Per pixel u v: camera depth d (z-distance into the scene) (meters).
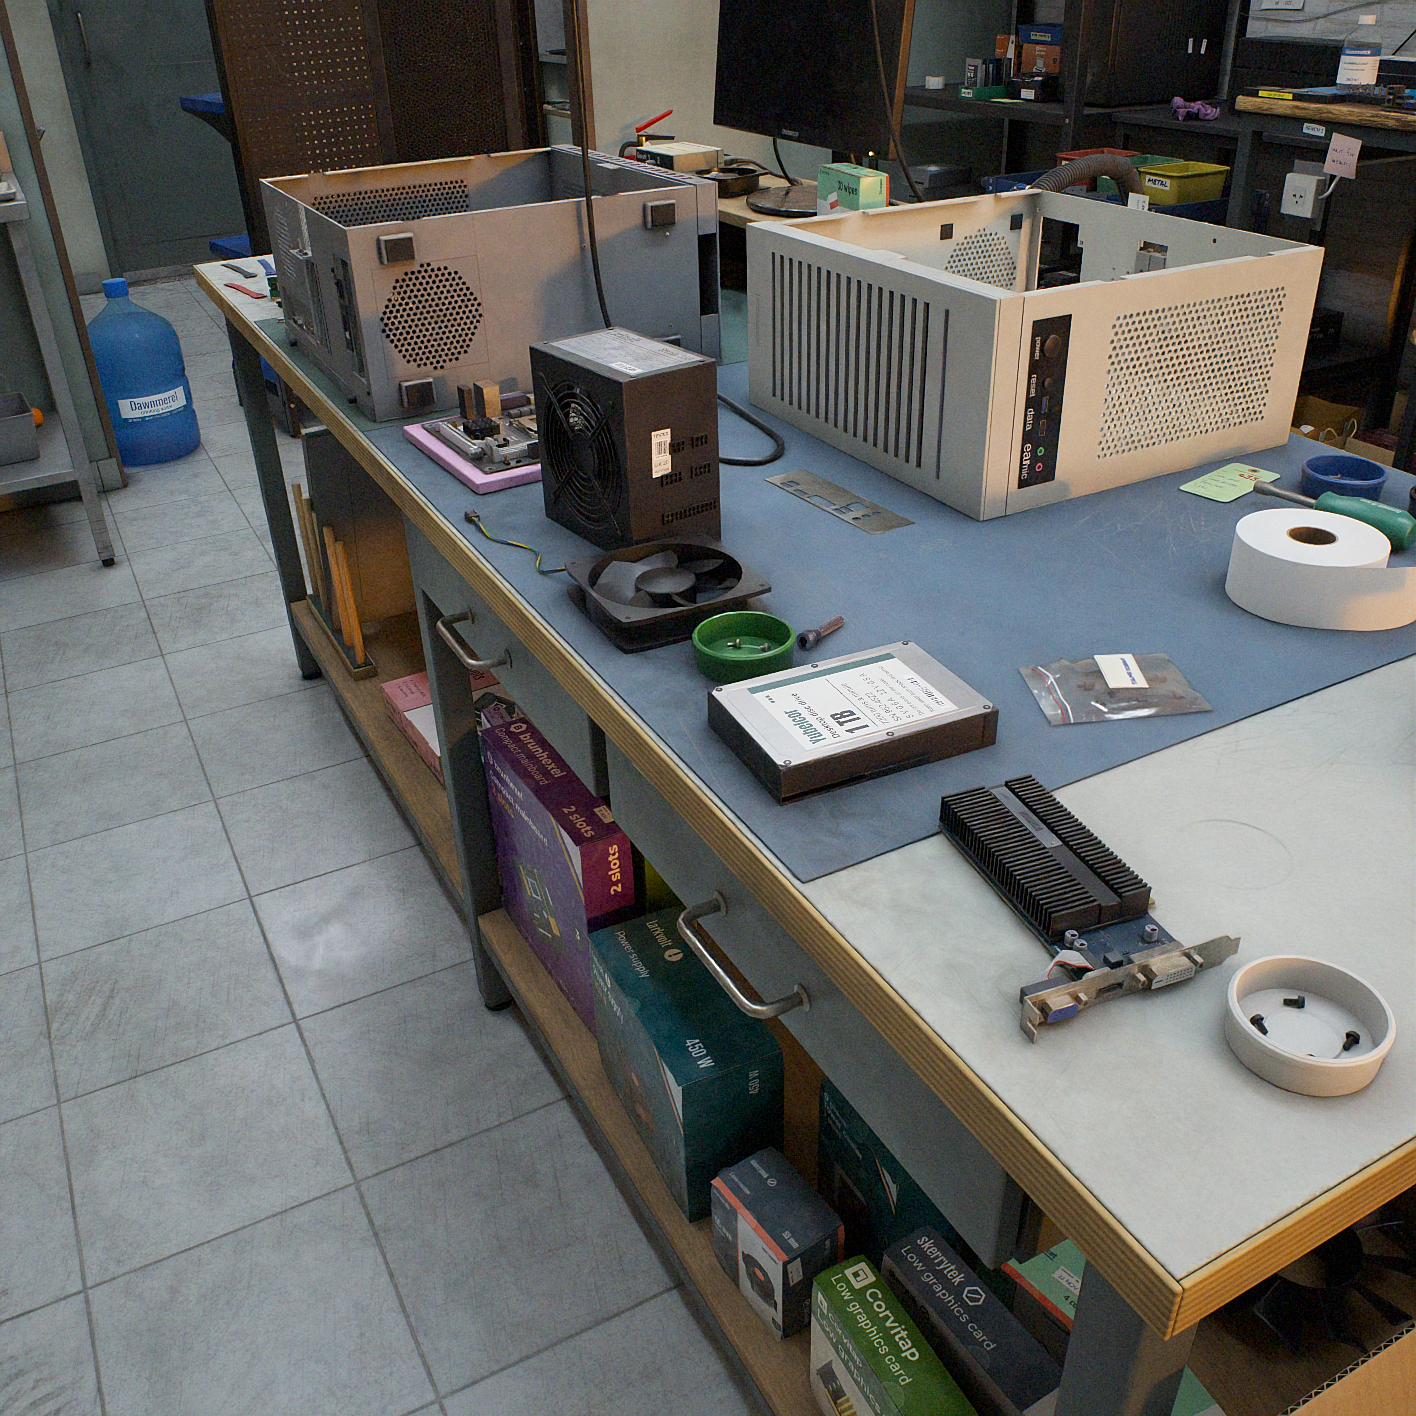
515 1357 1.289
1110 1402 0.588
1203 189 2.870
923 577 0.997
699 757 0.788
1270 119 2.421
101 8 5.250
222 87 3.317
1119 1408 0.583
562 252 1.381
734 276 1.858
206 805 2.155
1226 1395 1.054
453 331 1.364
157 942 1.857
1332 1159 0.518
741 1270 1.134
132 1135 1.549
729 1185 1.122
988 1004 0.602
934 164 4.038
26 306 3.185
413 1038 1.678
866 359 1.170
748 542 1.065
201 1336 1.316
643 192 1.394
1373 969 0.612
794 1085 1.366
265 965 1.808
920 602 0.960
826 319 1.209
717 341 1.517
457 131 1.856
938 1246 1.013
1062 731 0.800
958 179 3.957
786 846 0.709
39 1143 1.541
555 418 1.055
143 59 5.404
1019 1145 0.542
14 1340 1.314
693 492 1.032
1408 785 0.741
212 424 3.932
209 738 2.341
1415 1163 0.530
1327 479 1.092
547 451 1.088
